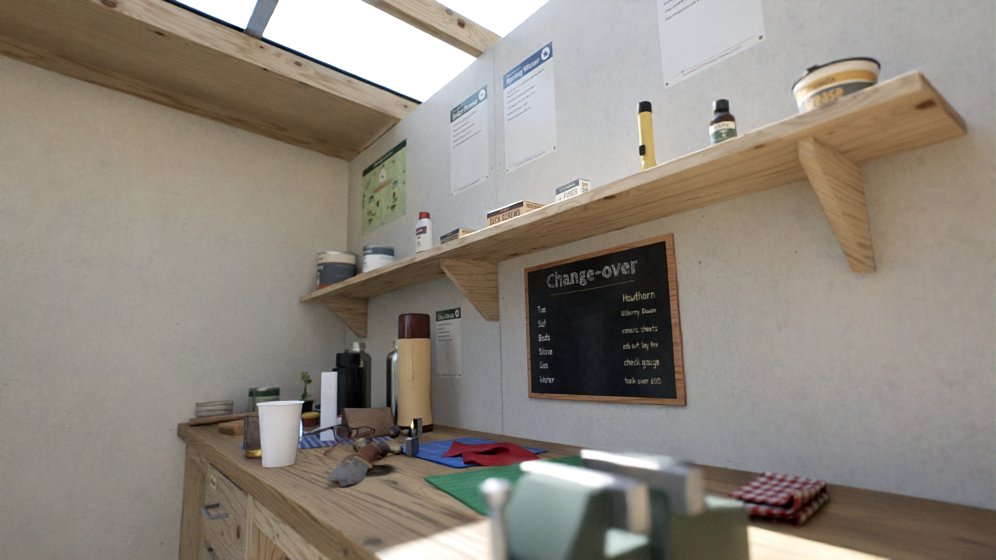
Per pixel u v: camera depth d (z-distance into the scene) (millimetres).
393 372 1573
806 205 811
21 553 1584
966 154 662
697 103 979
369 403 1646
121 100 1890
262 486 895
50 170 1741
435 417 1643
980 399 635
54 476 1646
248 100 2059
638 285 1047
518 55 1437
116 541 1716
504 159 1452
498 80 1504
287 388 2112
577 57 1249
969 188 657
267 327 2096
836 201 668
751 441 852
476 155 1565
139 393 1805
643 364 1023
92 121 1829
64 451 1667
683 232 984
